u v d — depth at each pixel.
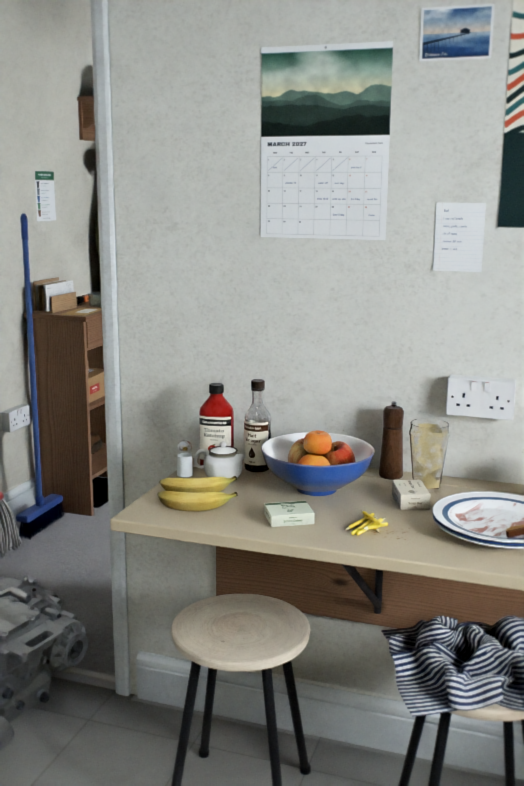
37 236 3.695
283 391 2.090
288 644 1.839
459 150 1.841
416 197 1.891
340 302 1.997
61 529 3.597
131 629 2.389
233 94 1.973
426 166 1.870
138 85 2.042
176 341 2.154
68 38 3.803
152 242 2.117
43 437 3.734
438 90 1.828
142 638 2.383
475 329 1.911
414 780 2.087
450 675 1.628
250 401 2.124
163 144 2.053
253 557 2.192
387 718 2.174
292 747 2.207
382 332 1.980
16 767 2.125
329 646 2.200
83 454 3.686
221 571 2.231
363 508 1.797
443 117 1.837
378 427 2.032
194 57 1.984
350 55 1.868
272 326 2.063
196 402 2.173
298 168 1.959
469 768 2.131
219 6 1.940
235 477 1.899
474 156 1.834
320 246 1.983
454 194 1.863
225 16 1.940
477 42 1.781
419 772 2.115
